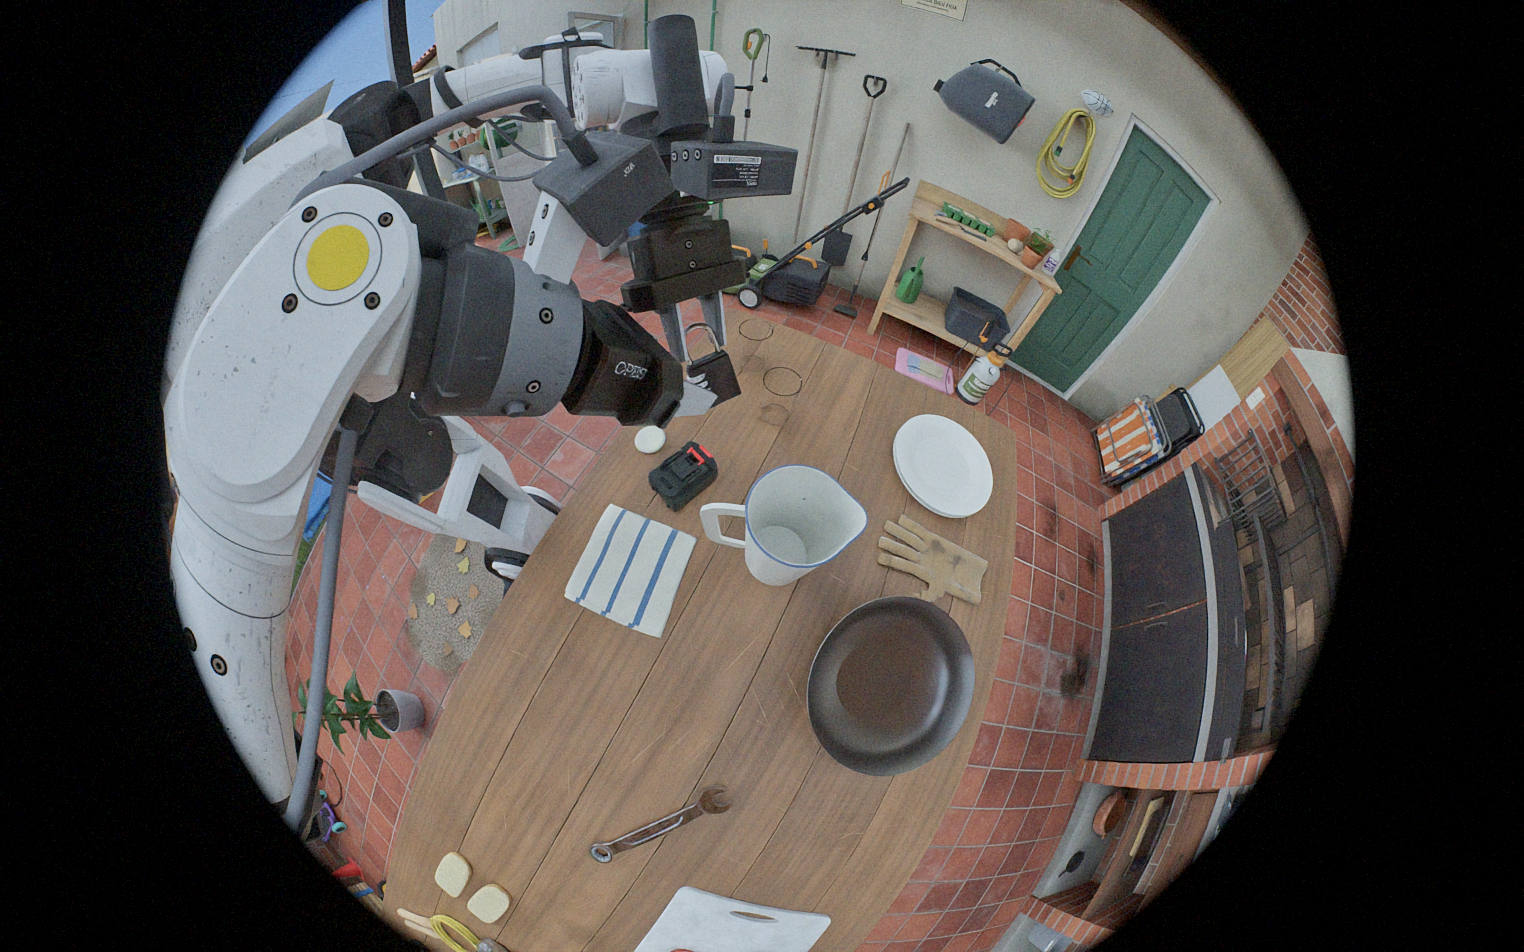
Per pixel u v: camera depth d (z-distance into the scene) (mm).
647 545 512
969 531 577
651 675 417
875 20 740
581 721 363
